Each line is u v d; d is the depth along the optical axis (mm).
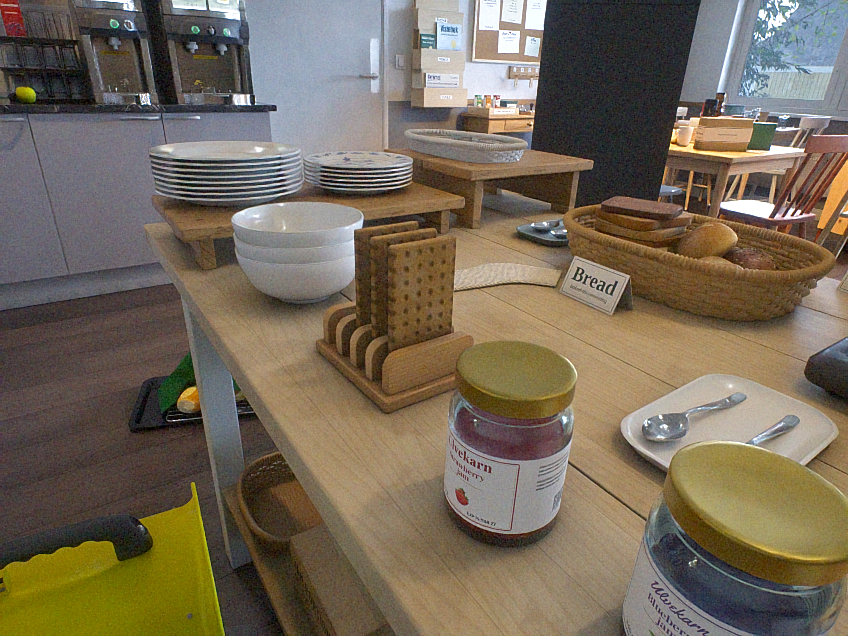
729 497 205
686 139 2749
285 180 802
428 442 391
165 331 2274
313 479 357
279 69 3188
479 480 289
